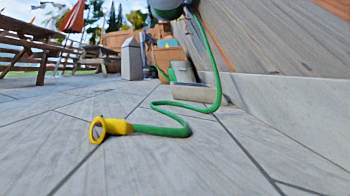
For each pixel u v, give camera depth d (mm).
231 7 412
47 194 163
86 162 219
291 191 174
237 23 405
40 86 1051
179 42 2294
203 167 214
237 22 403
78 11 2998
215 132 335
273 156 245
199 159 233
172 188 175
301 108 263
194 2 775
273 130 354
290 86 274
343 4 162
